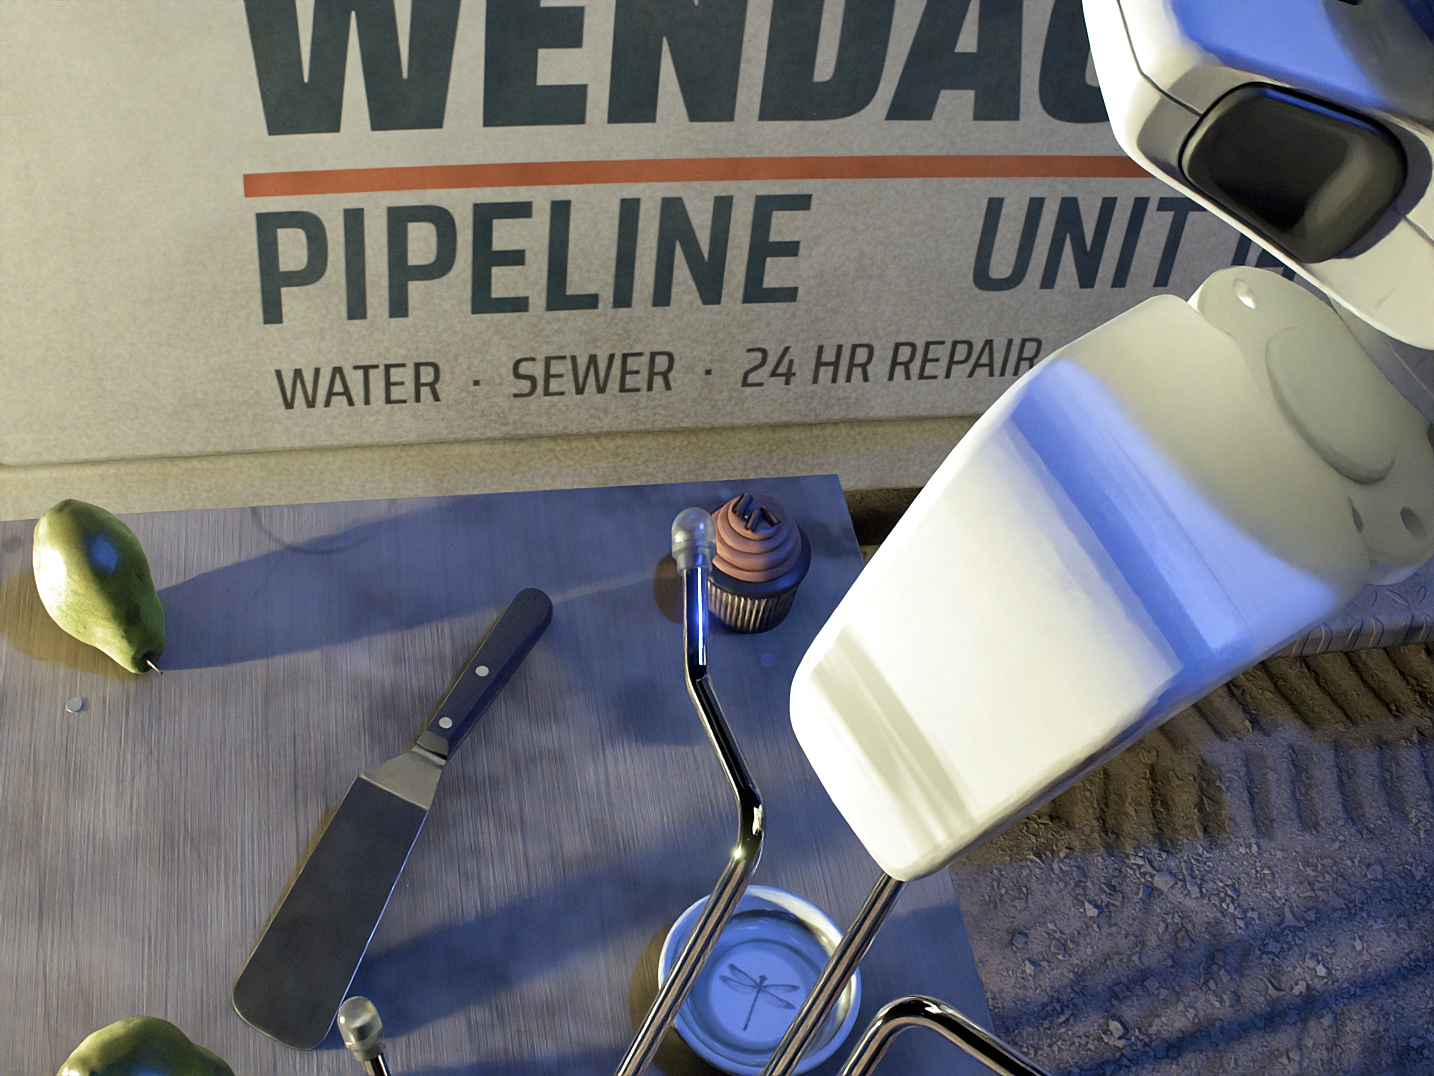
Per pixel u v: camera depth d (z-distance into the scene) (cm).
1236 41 23.8
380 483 140.9
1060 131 128.8
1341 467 30.7
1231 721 205.9
